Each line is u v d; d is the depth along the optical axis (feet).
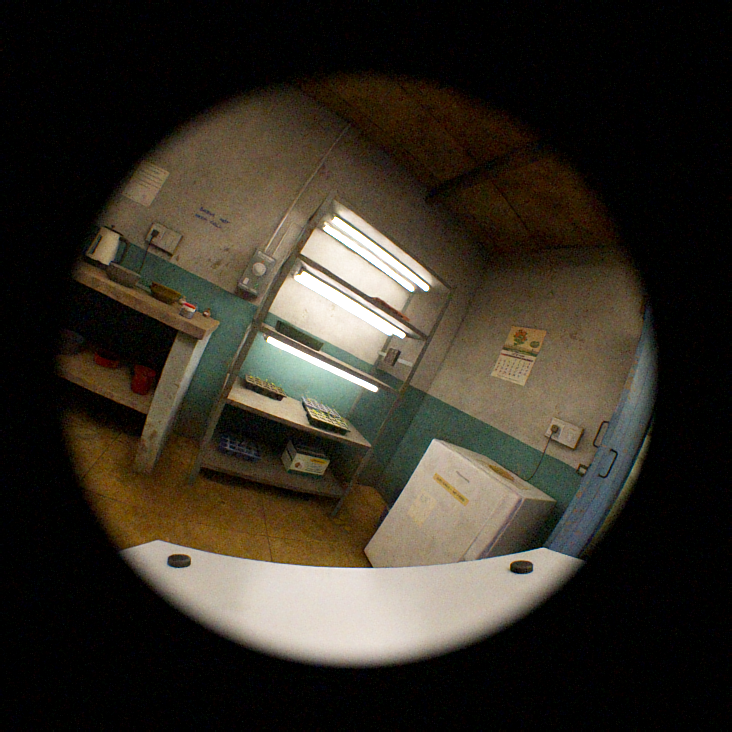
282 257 5.176
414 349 7.090
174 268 4.353
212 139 3.922
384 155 5.420
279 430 6.058
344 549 4.340
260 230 4.852
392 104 3.937
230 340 5.152
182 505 3.382
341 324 6.074
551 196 4.182
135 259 3.980
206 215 4.341
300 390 6.045
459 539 3.046
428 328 7.122
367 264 5.971
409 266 5.054
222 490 4.274
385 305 5.019
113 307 3.997
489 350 6.325
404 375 7.157
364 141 5.140
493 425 5.404
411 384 7.333
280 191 4.786
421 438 7.058
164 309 3.068
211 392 5.218
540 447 4.313
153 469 3.574
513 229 5.838
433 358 7.445
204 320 4.054
